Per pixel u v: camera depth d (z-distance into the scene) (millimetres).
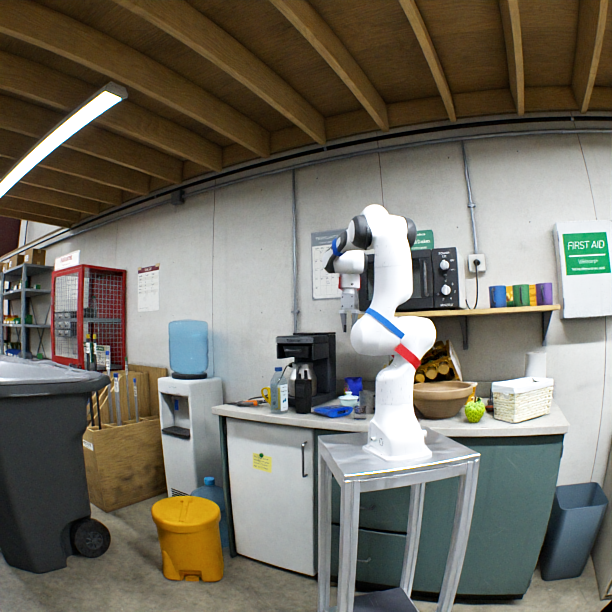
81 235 3698
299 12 1174
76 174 2436
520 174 1771
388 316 1075
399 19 1339
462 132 1932
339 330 2238
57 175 2648
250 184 2608
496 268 1831
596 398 1502
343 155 2245
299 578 1626
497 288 1515
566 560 1145
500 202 1828
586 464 1478
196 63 1663
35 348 4230
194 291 2792
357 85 1665
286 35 1493
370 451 1049
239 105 2129
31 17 926
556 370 1636
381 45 1548
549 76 1527
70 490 1524
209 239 2752
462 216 1930
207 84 1871
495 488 1225
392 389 1067
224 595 1439
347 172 2267
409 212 2075
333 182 2308
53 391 1493
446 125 1978
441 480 1336
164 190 3043
